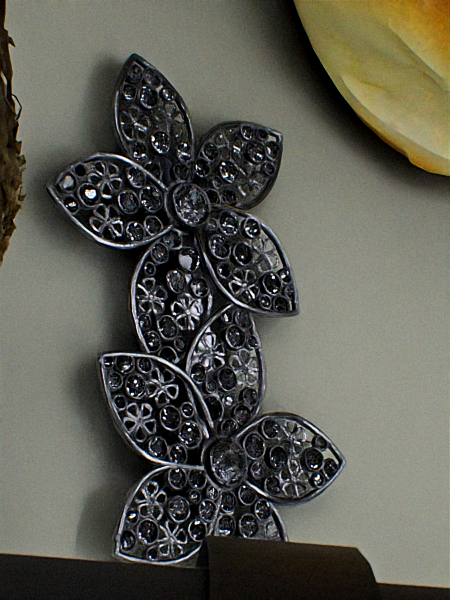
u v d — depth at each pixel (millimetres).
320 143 263
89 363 223
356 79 257
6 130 135
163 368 224
